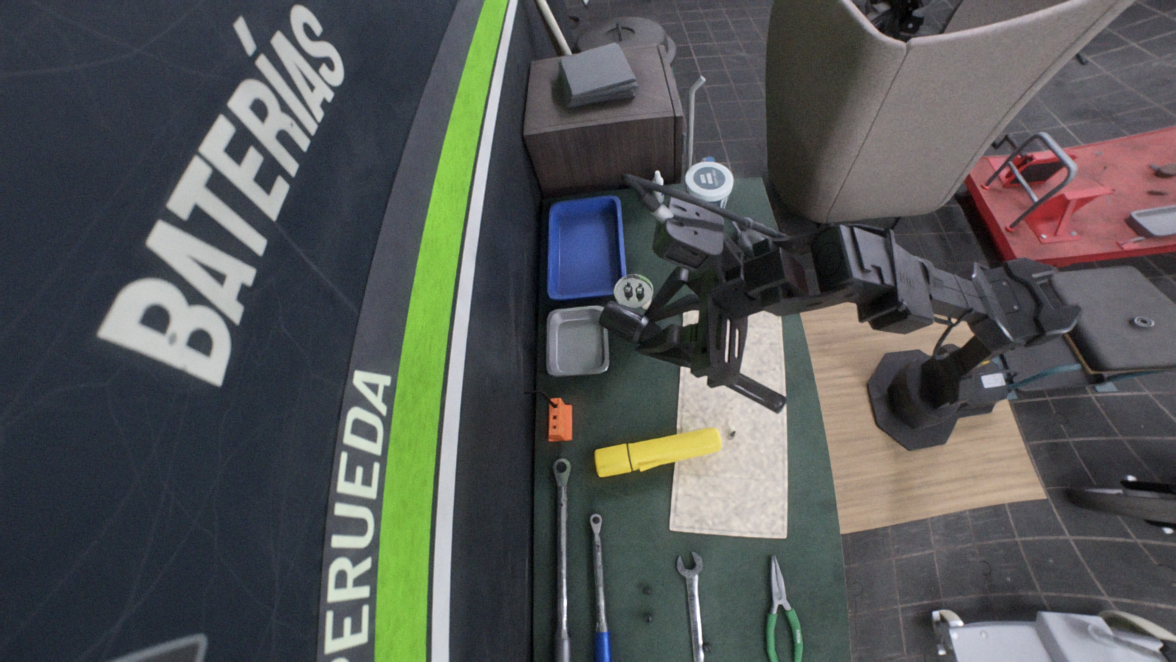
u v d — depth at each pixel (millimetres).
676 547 627
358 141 300
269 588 188
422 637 325
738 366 359
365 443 292
